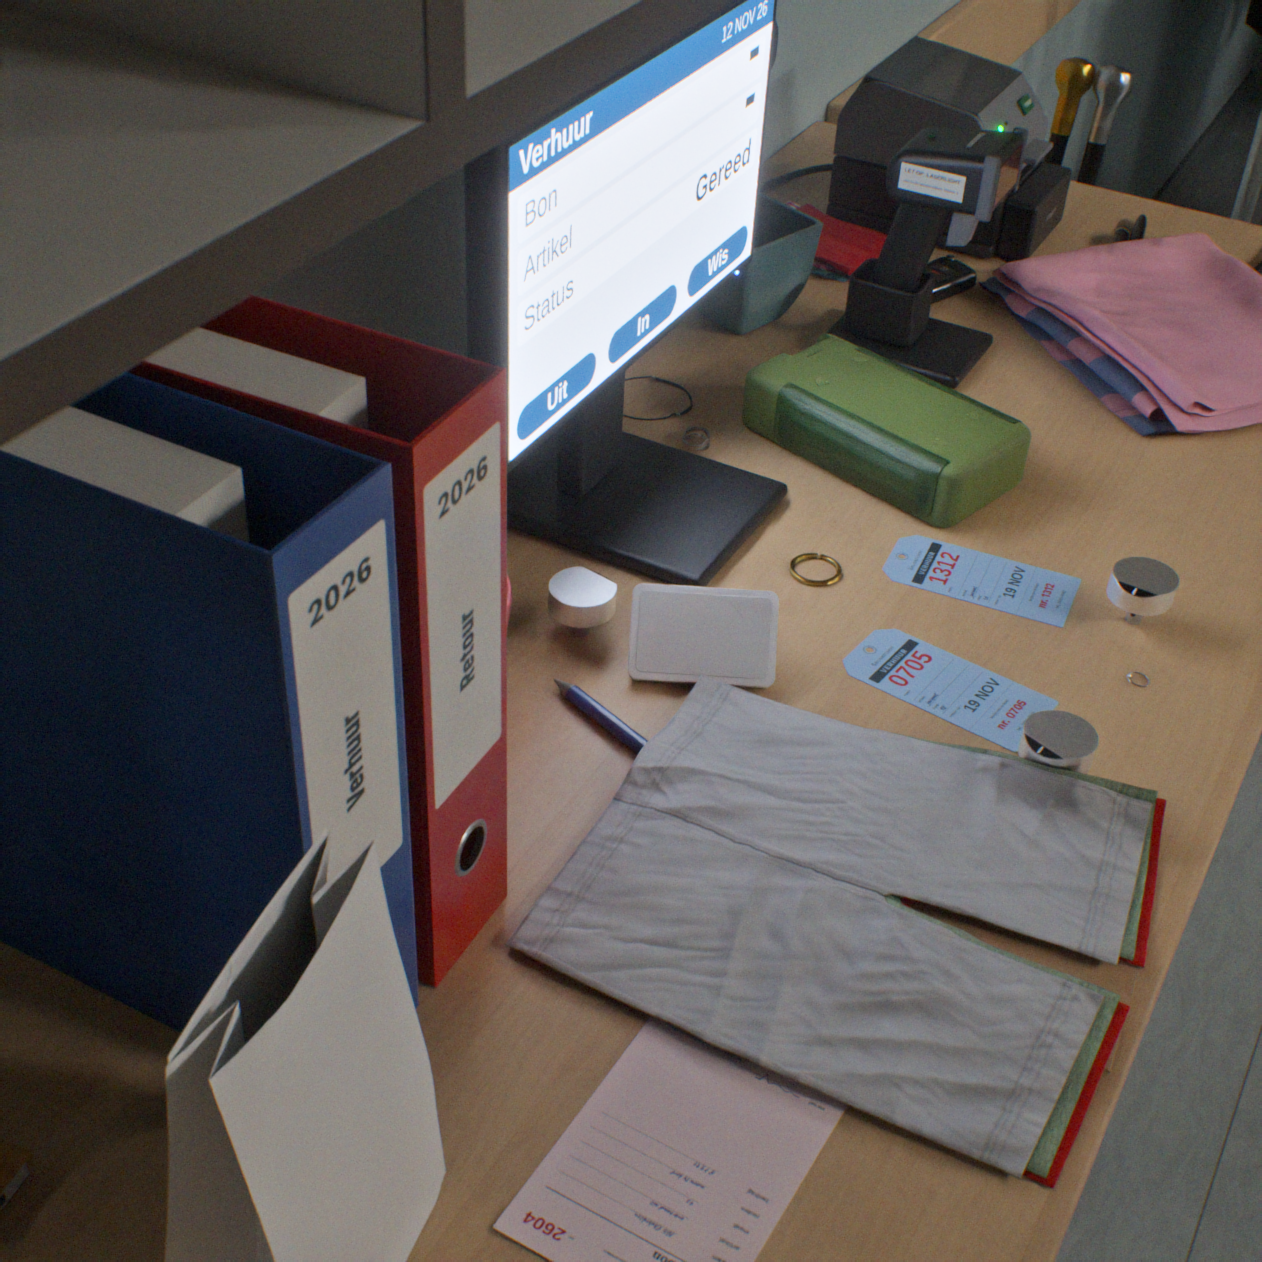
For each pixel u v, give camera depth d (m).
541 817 0.954
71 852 0.781
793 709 1.027
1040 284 1.427
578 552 1.154
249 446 0.677
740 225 1.199
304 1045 0.613
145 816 0.733
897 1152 0.792
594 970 0.860
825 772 0.983
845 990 0.856
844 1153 0.790
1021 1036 0.836
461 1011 0.845
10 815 0.790
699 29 1.037
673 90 1.033
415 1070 0.713
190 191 0.406
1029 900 0.910
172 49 0.473
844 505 1.214
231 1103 0.577
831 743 1.004
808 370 1.262
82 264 0.374
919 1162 0.788
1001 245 1.529
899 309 1.351
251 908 0.733
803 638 1.092
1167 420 1.319
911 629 1.104
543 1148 0.785
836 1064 0.821
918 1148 0.794
